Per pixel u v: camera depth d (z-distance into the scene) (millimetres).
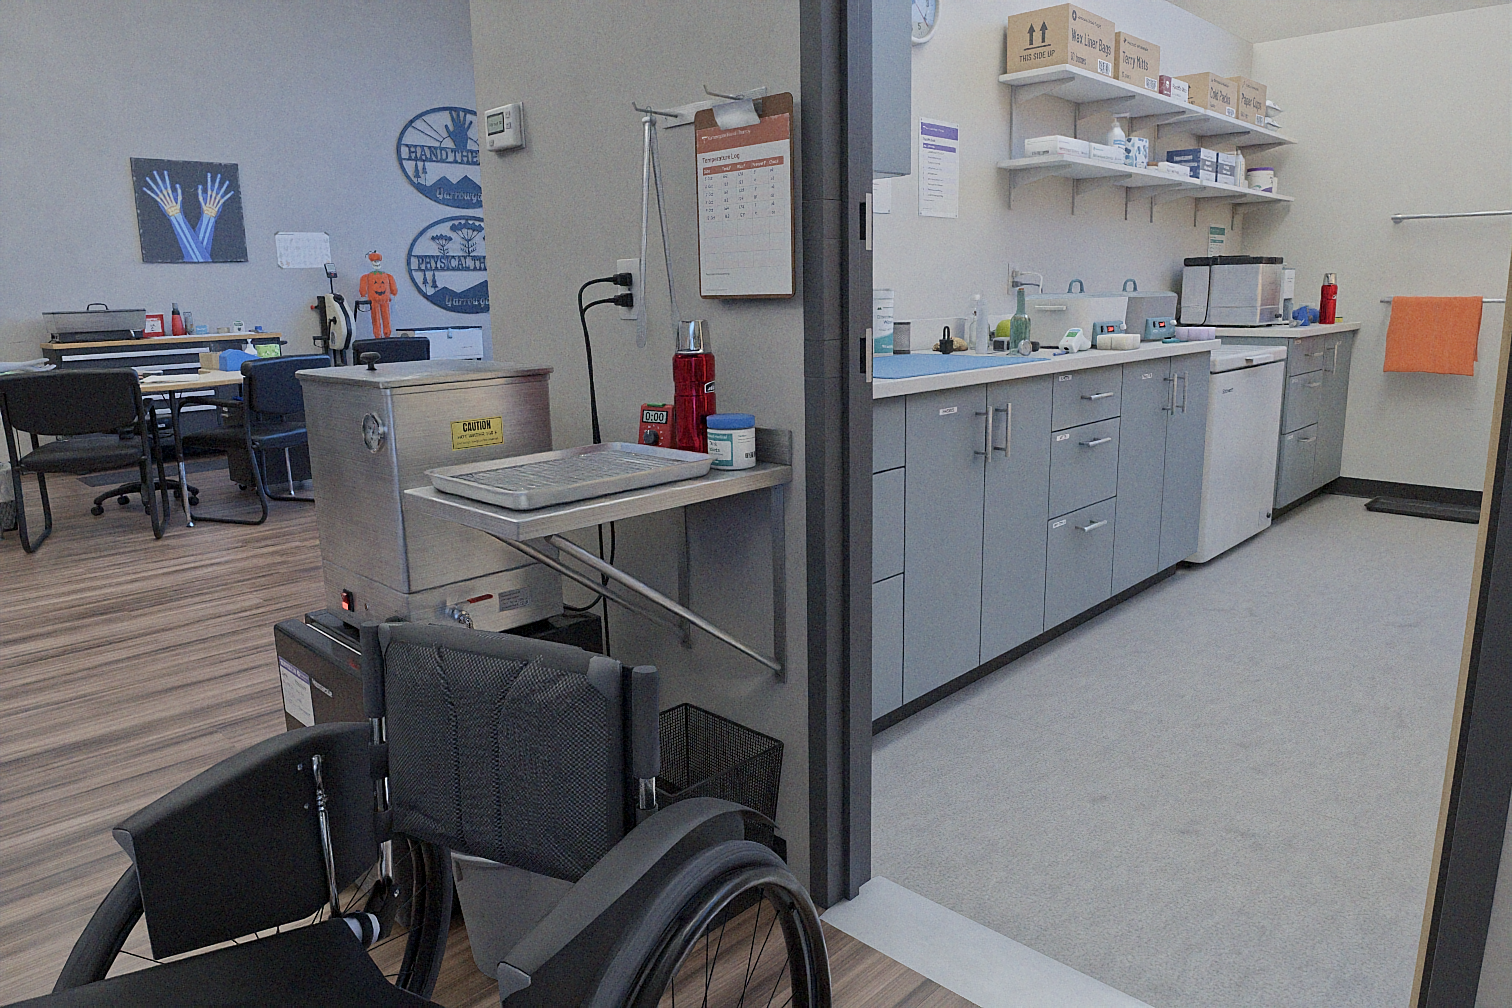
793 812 1814
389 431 1587
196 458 7249
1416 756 2294
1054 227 3843
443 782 1061
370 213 8269
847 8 1501
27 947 1700
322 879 1135
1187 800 2134
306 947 1048
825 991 1144
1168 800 2137
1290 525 4532
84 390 4457
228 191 7425
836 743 1738
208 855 996
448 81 8607
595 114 1899
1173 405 3299
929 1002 1545
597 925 860
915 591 2400
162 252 7158
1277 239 5179
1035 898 1806
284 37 7595
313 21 7733
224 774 1018
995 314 3612
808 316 1594
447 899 1414
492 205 2203
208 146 7316
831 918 1760
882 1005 1542
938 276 3326
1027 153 3404
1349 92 4831
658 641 2022
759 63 1587
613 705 989
